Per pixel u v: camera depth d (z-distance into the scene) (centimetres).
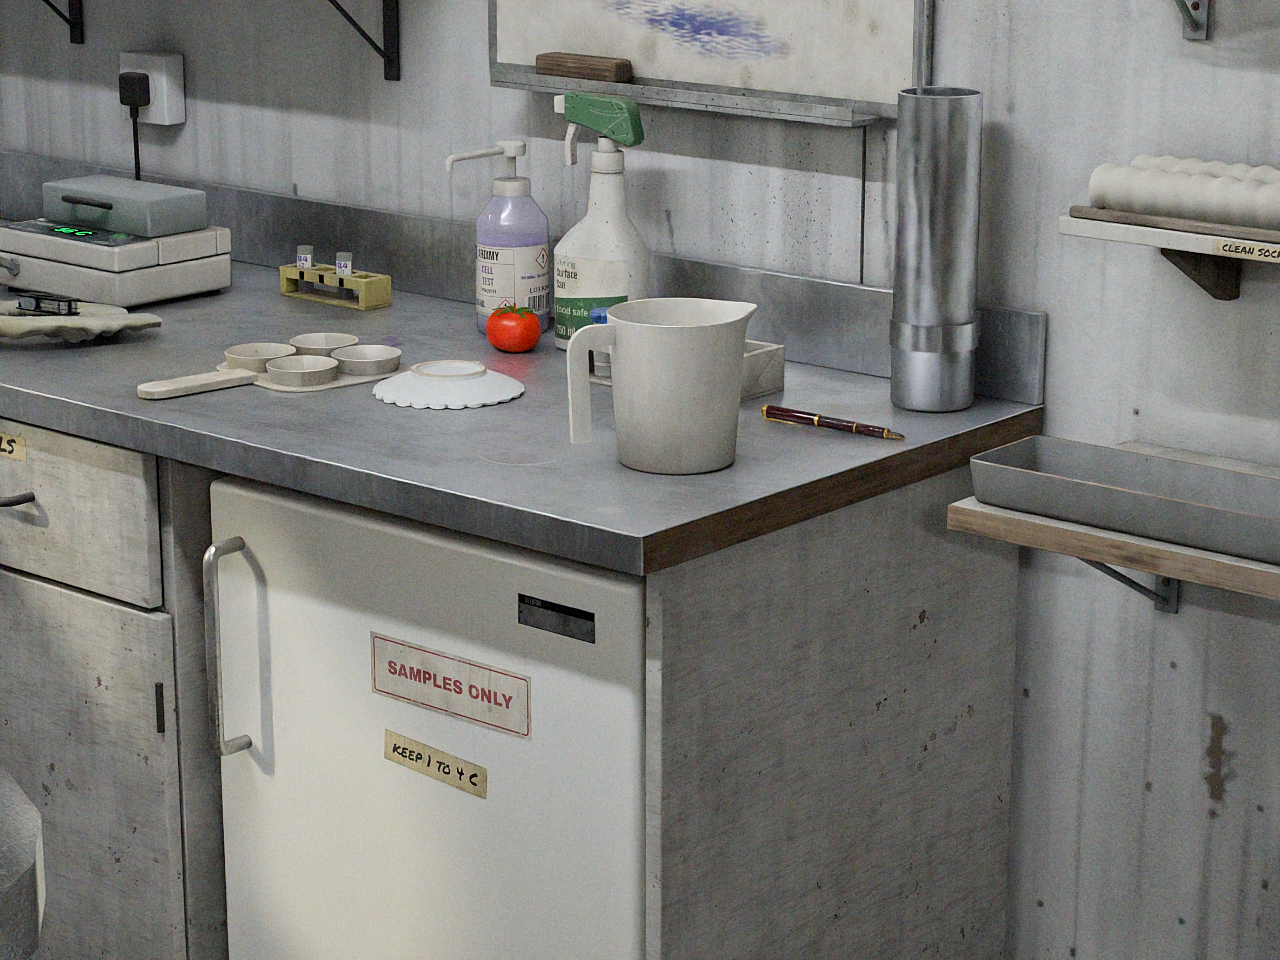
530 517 239.4
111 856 289.5
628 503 241.1
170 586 277.9
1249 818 270.5
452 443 260.7
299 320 313.1
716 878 248.6
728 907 250.7
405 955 268.3
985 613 275.1
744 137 293.6
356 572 262.1
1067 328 272.9
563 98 293.2
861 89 281.0
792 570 249.5
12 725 296.3
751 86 289.8
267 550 269.7
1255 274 258.7
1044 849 286.9
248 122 342.2
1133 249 266.5
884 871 269.1
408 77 323.3
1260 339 259.7
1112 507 239.1
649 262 303.5
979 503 248.7
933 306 269.0
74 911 295.6
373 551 260.1
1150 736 276.0
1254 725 268.2
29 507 286.9
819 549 252.1
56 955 299.3
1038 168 271.5
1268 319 258.8
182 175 352.0
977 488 247.9
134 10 351.7
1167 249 250.3
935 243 267.5
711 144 296.6
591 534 235.2
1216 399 263.9
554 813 251.5
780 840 255.1
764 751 250.9
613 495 243.5
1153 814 277.5
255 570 271.4
